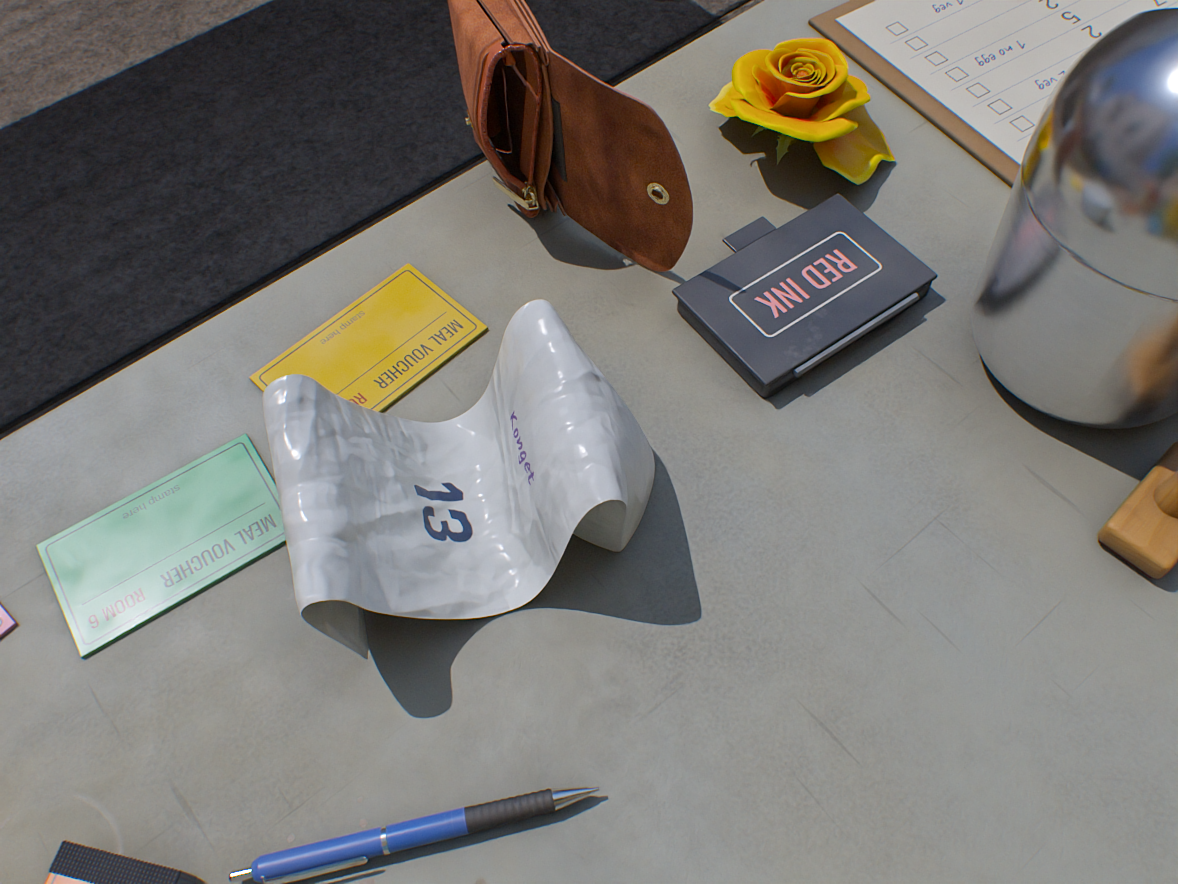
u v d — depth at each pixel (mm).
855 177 540
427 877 374
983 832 374
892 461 461
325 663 420
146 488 467
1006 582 427
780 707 402
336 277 536
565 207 539
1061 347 419
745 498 454
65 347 1473
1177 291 366
